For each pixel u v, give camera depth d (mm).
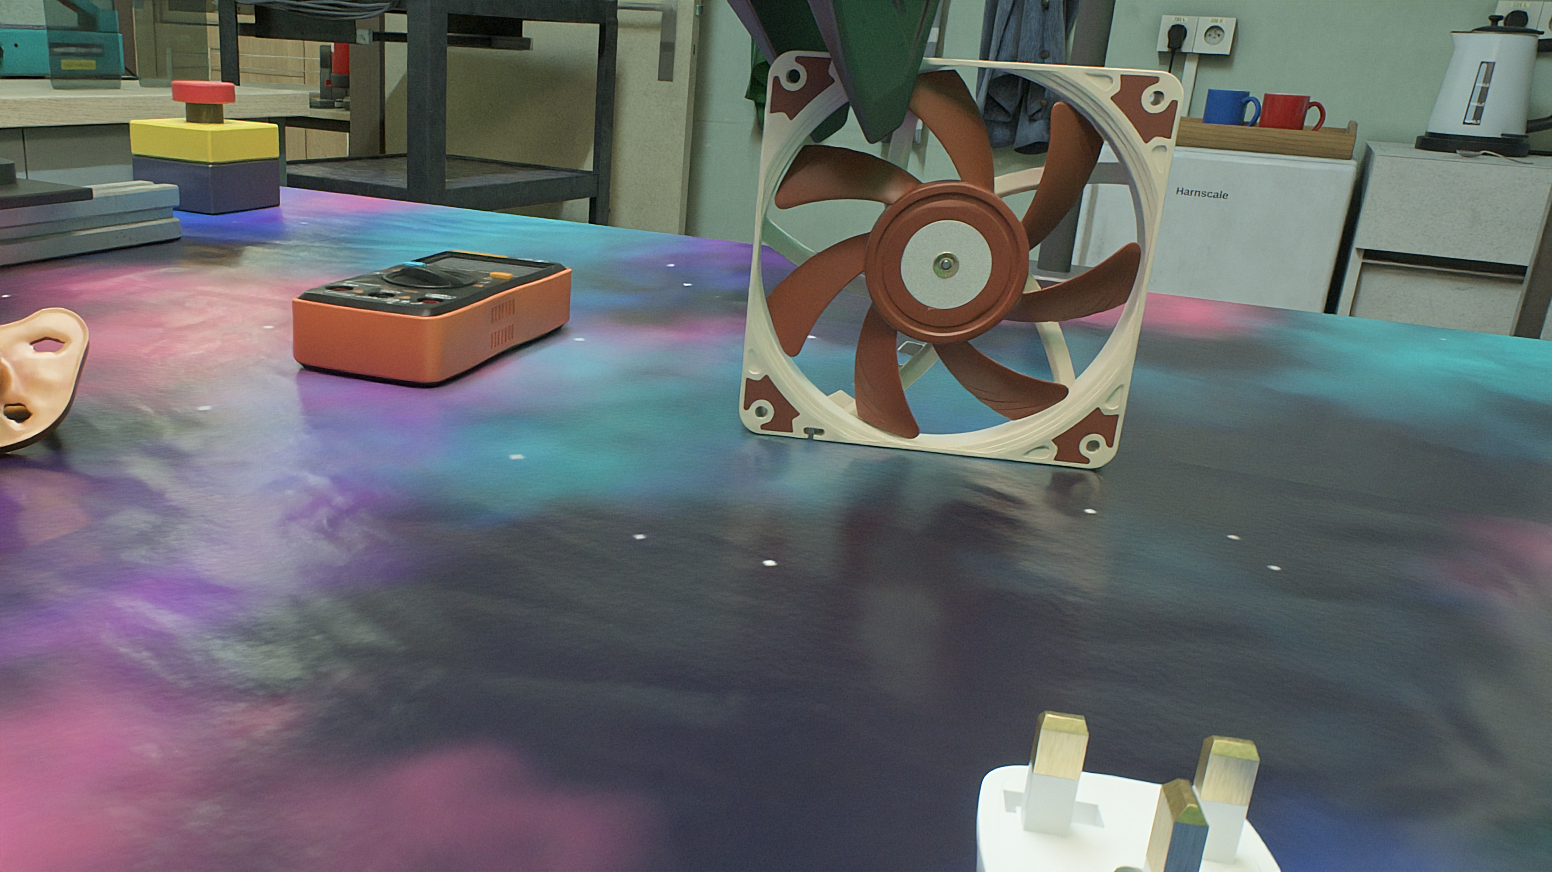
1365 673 275
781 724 241
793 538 333
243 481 352
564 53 3151
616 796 216
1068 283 388
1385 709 260
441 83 2421
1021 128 2880
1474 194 2111
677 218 3121
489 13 2503
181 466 361
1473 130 2318
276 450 379
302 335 461
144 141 823
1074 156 380
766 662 265
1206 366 552
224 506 333
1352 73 2631
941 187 386
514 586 295
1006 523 352
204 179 809
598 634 274
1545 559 348
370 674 251
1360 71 2623
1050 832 181
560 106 3194
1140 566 327
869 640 278
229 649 258
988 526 349
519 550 316
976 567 321
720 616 285
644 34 3039
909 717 246
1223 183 2326
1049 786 179
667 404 449
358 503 341
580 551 317
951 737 240
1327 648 286
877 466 395
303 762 220
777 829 209
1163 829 155
